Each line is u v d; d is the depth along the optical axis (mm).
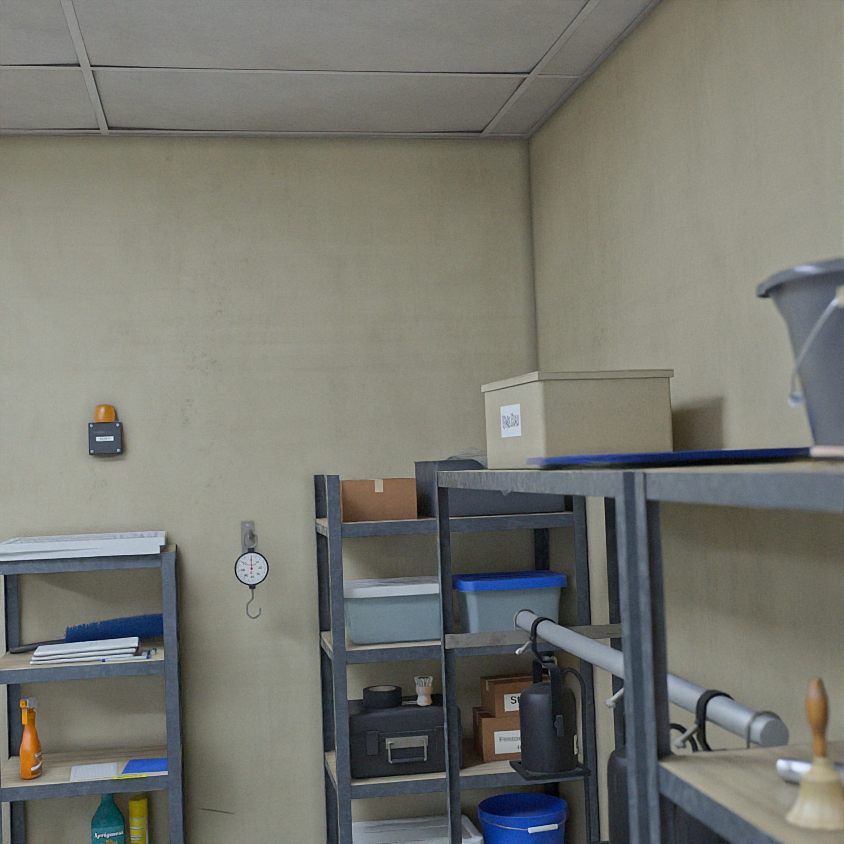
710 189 2703
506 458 2806
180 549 3915
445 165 4116
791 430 2366
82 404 3882
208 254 3969
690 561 2883
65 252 3893
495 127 4011
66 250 3894
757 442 2513
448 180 4115
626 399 2623
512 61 3360
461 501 3660
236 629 3934
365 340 4045
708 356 2743
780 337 2399
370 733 3556
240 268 3985
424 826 3780
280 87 3502
